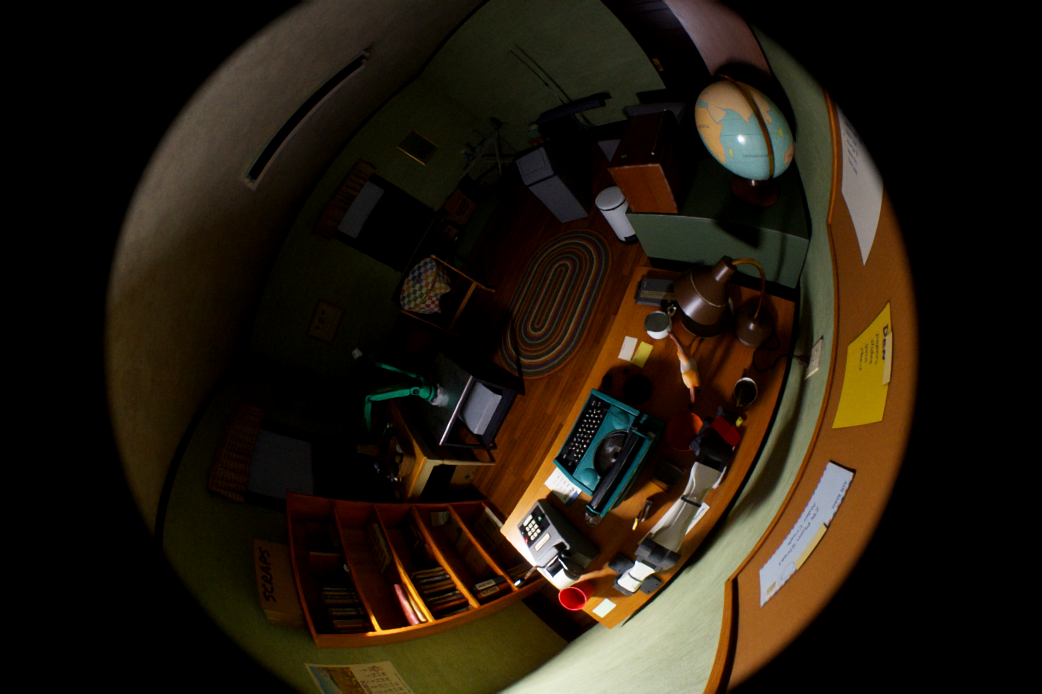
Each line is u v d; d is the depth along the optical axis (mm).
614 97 1827
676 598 318
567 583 533
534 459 1843
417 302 2474
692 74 877
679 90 1176
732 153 309
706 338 682
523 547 851
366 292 3127
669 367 750
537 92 2204
